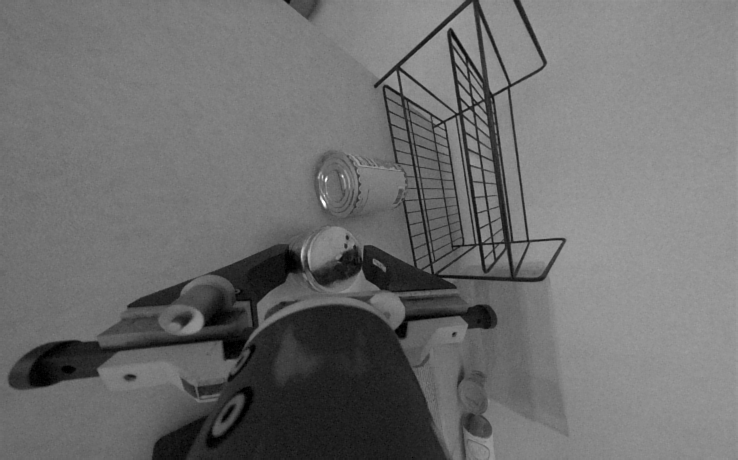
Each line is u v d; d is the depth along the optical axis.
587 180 0.413
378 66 0.705
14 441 0.090
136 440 0.116
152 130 0.134
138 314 0.065
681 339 0.368
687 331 0.362
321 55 0.262
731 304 0.328
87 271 0.109
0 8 0.098
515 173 0.493
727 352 0.339
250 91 0.186
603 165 0.395
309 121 0.236
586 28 0.379
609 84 0.372
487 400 0.480
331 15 0.813
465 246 0.574
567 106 0.413
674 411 0.389
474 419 0.523
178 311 0.057
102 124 0.118
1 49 0.097
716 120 0.309
